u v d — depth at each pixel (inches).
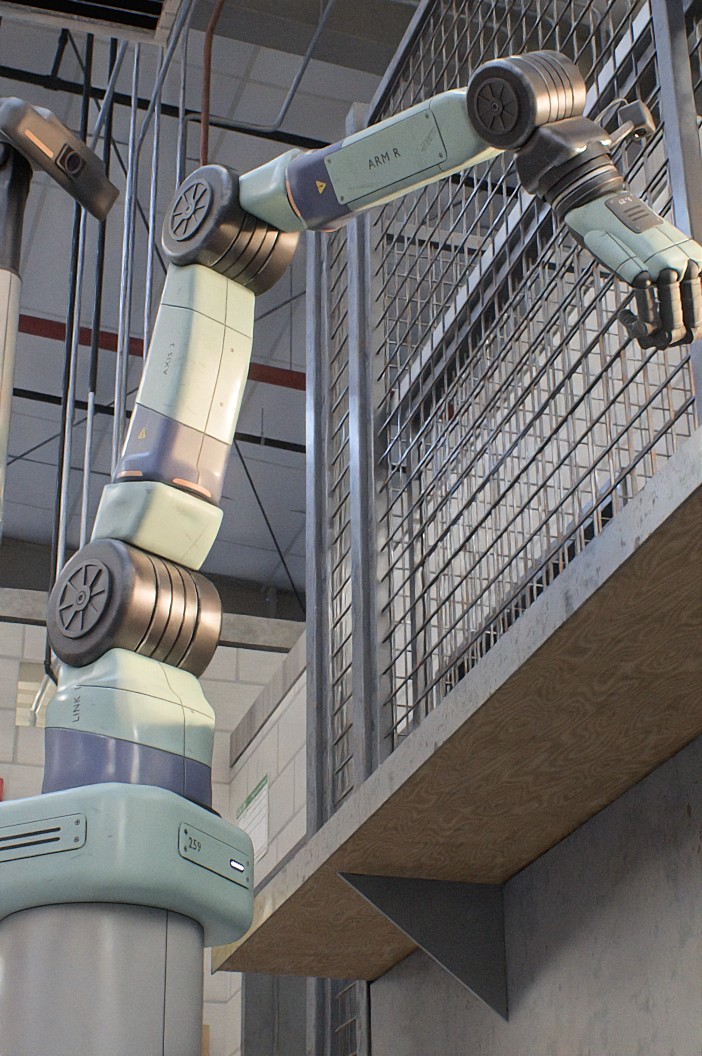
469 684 68.67
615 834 76.15
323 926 93.74
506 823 79.80
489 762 73.12
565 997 78.70
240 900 62.69
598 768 73.95
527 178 59.83
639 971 72.45
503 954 85.55
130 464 67.57
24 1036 58.45
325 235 136.27
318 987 113.07
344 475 124.93
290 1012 254.80
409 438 116.43
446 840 81.72
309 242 138.32
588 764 73.53
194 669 66.90
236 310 70.09
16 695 276.09
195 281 69.22
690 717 69.28
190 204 70.05
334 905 90.43
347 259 130.75
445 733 70.47
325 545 125.41
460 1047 89.44
